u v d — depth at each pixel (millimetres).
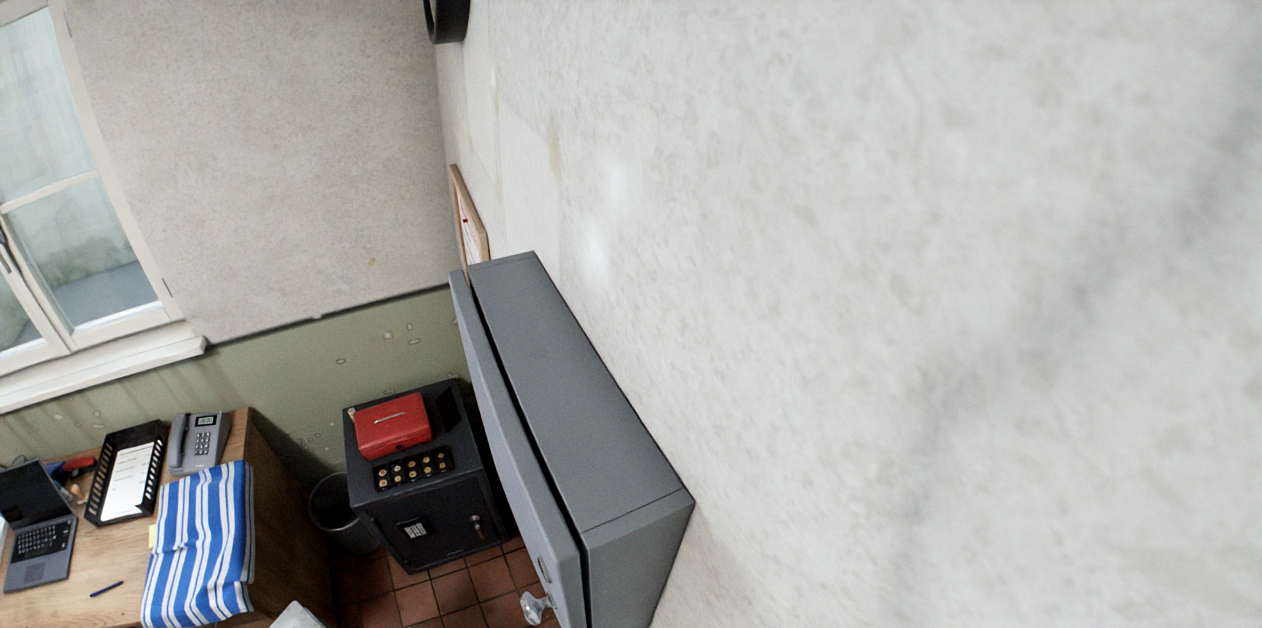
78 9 484
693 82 172
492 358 343
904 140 102
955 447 106
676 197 205
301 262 1137
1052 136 70
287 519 1269
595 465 277
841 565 156
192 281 971
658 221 225
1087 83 60
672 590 348
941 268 102
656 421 287
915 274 109
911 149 101
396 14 928
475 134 652
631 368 303
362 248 1220
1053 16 62
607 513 251
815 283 143
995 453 95
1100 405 70
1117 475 66
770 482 190
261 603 882
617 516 251
